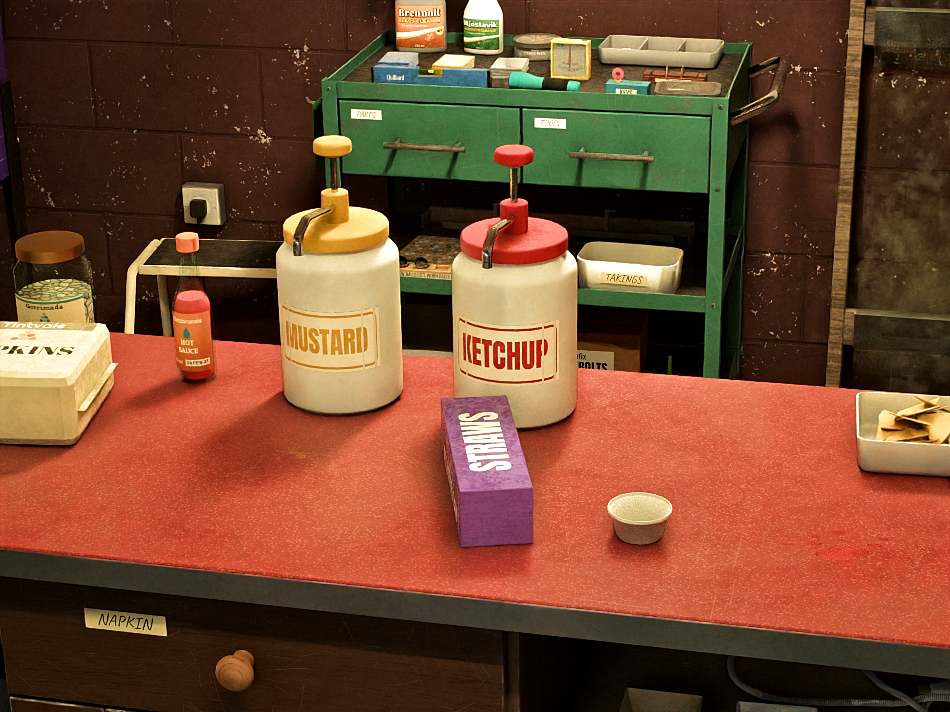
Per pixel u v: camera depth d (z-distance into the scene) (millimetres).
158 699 1874
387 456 1995
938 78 3861
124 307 4510
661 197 4095
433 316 4102
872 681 2115
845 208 3910
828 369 4014
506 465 1832
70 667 1885
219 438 2043
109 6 4224
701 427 2049
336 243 2019
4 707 2365
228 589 1778
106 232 4444
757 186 4036
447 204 4217
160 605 1830
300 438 2040
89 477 1960
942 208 3961
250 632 1817
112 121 4331
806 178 4005
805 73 3920
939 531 1820
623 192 4111
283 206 4312
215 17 4176
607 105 3515
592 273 3683
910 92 3885
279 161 4272
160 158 4338
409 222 4126
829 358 4006
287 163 4269
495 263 1986
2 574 1833
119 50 4260
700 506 1877
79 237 2207
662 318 4202
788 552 1787
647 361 4117
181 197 4364
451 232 4049
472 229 2038
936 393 4120
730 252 3912
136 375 2208
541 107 3547
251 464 1982
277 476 1955
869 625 1661
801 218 4040
